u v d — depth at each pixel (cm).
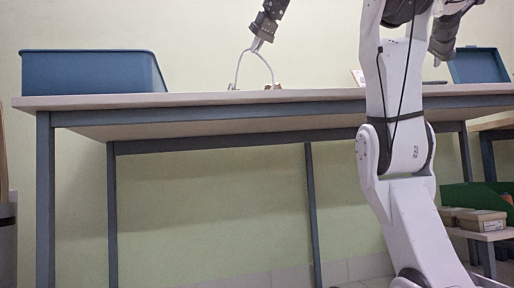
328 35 169.1
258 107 88.5
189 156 146.6
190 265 141.6
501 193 134.9
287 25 164.5
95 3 144.8
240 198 149.7
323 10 170.0
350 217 160.8
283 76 161.0
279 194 154.0
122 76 79.1
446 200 144.0
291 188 155.6
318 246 149.3
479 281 59.5
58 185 133.6
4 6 136.4
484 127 168.9
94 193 136.3
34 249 129.2
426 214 66.6
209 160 148.4
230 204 148.4
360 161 76.4
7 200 84.9
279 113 89.7
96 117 79.1
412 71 69.8
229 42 156.7
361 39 75.8
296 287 150.4
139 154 142.0
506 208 115.7
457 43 187.2
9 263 79.8
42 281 72.0
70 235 132.6
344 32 171.4
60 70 76.1
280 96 85.0
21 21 137.2
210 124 114.2
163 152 137.7
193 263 142.0
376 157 70.5
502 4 198.1
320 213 157.5
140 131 115.2
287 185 155.3
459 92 99.3
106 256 134.7
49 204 74.2
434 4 67.0
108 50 78.2
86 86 77.0
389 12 67.1
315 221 150.3
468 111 140.8
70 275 131.0
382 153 69.8
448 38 99.1
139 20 148.3
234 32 157.8
